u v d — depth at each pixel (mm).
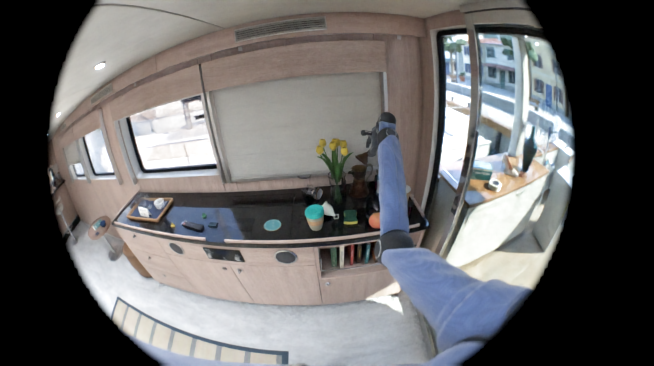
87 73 489
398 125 1278
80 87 587
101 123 1185
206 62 1057
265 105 1216
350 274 1122
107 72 734
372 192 1301
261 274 1111
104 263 1326
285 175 1369
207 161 3979
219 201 1352
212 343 911
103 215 1726
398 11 841
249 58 1062
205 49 985
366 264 1176
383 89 1148
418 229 950
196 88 1115
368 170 1356
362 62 1074
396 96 1206
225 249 1021
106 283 1038
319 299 1241
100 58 457
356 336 1023
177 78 1083
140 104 1130
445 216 1306
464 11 509
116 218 1091
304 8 819
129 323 707
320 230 1046
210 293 1284
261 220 1154
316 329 1128
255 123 1257
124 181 1466
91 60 396
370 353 848
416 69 1134
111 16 233
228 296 1276
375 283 1169
